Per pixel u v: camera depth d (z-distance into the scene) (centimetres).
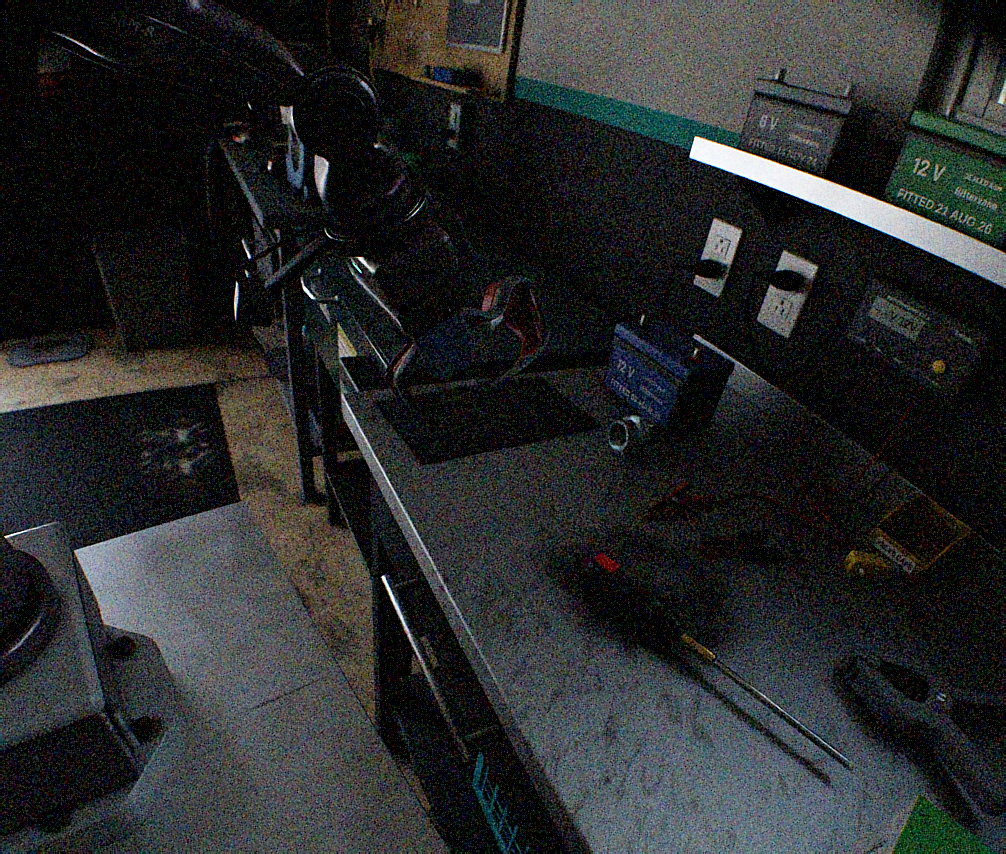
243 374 243.6
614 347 83.2
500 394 81.5
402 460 66.9
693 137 91.9
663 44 92.0
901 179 54.4
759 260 86.8
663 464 74.5
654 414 79.7
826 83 70.1
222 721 54.5
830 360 80.2
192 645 60.3
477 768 101.3
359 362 93.7
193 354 251.0
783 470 77.9
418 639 60.4
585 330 103.7
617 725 44.9
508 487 66.0
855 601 59.9
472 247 132.3
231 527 74.3
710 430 83.2
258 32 25.9
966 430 65.7
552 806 41.2
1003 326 57.4
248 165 166.0
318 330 127.7
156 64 205.2
